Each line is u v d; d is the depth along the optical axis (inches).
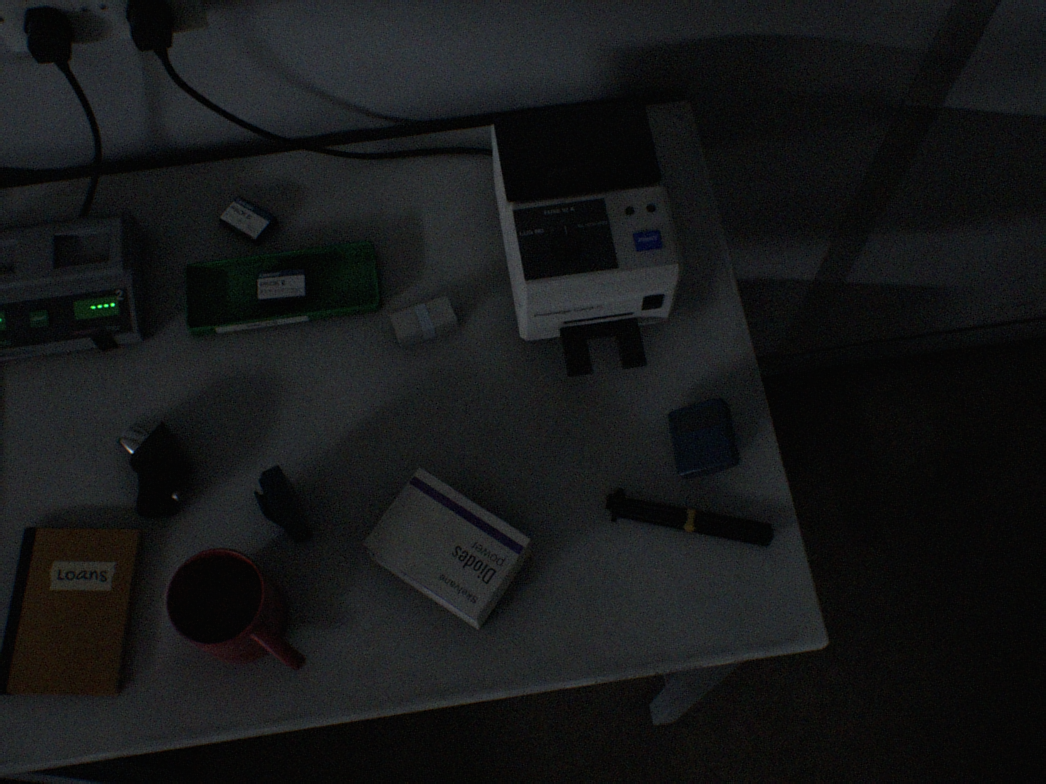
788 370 80.45
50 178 47.36
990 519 76.62
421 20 41.85
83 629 38.42
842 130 53.03
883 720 71.56
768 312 71.19
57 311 42.21
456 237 44.80
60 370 42.69
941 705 71.89
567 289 39.15
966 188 60.05
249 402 42.12
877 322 75.38
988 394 80.19
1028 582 74.92
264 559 39.78
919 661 72.97
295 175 46.00
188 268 43.66
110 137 45.45
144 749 37.38
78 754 37.27
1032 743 70.94
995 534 76.21
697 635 38.62
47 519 40.41
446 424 41.71
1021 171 59.24
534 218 39.86
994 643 73.38
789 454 78.55
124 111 44.11
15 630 38.41
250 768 70.74
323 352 42.89
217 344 43.06
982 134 55.23
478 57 44.28
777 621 38.78
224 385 42.39
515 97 46.98
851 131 53.22
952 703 71.93
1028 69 50.67
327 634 38.74
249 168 46.15
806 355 78.27
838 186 57.83
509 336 43.09
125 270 42.53
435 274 44.16
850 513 76.86
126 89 42.94
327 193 45.65
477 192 45.61
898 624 73.91
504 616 38.93
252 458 41.25
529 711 71.95
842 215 60.78
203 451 41.37
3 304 42.14
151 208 45.44
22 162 46.09
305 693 37.97
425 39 42.85
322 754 71.03
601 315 41.52
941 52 48.33
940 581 74.99
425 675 38.17
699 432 40.24
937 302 73.76
